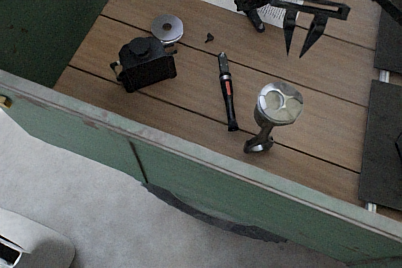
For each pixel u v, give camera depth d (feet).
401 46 3.722
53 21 3.164
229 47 3.774
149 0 3.980
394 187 3.151
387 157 3.255
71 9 3.355
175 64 3.677
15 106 2.644
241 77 3.639
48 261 4.633
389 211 3.160
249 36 3.834
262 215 2.714
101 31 3.804
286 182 2.082
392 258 2.348
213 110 3.488
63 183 6.043
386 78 3.598
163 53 3.228
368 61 3.751
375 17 3.971
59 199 5.940
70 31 3.466
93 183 6.056
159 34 3.723
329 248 2.813
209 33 3.735
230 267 5.610
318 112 3.510
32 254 4.076
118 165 3.101
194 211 5.514
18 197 5.936
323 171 3.282
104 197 5.971
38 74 3.229
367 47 3.819
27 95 2.249
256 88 3.595
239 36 3.831
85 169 6.145
